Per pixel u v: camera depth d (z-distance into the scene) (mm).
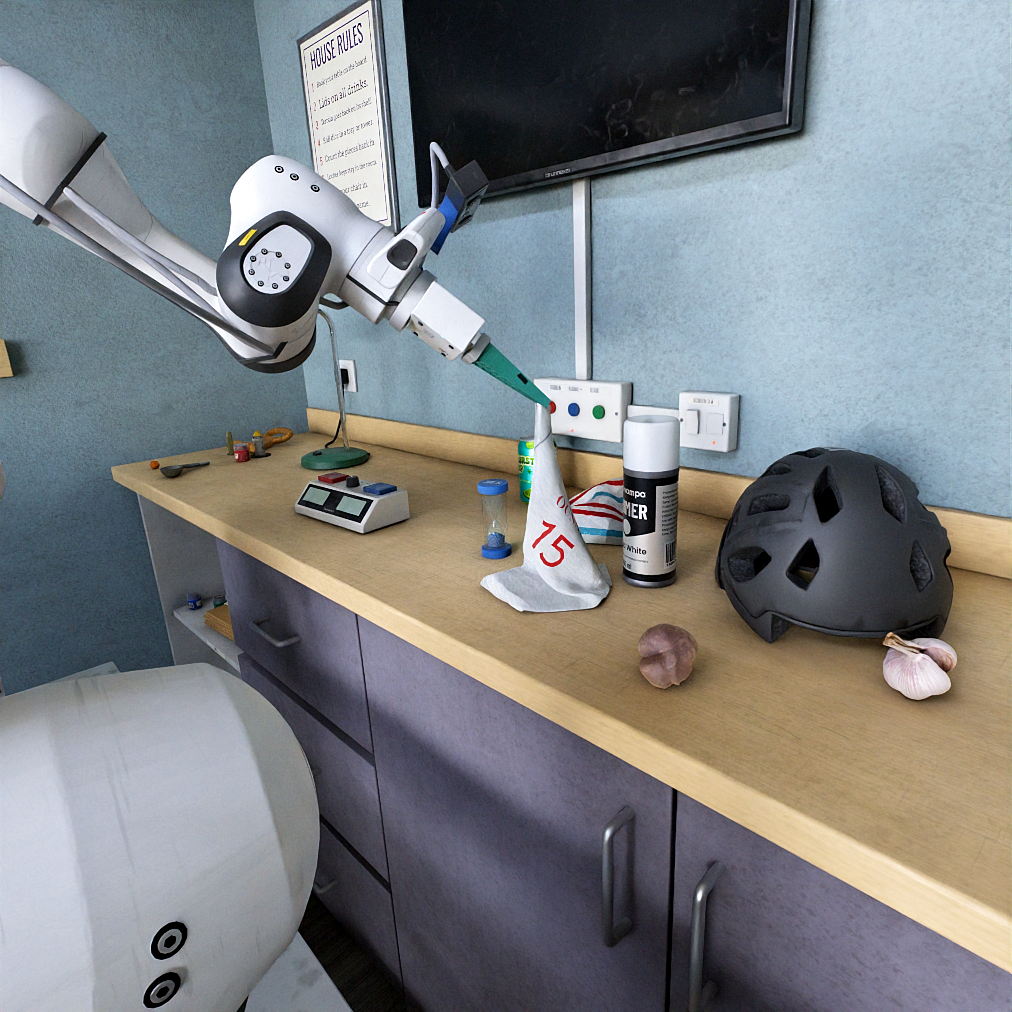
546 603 762
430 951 989
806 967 500
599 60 941
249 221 623
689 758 503
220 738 184
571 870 685
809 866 476
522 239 1215
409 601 791
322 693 1051
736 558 704
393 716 893
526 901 762
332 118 1516
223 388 1783
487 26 1069
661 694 583
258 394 1853
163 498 1339
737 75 813
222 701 194
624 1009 676
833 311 864
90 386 1569
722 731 530
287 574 972
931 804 446
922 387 812
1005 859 401
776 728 531
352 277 657
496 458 1375
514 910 786
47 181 572
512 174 1105
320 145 1576
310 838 197
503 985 850
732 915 541
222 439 1806
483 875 820
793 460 685
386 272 651
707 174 940
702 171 944
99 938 150
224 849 171
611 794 612
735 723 539
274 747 195
